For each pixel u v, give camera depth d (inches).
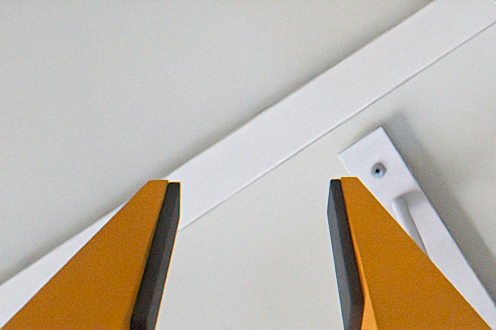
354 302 3.25
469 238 9.53
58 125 10.13
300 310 9.52
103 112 10.12
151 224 3.52
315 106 9.46
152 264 3.29
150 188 3.90
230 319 9.56
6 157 10.10
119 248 3.27
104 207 9.90
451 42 9.49
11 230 9.93
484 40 9.95
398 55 9.50
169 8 10.30
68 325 2.70
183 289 9.66
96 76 10.21
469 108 9.81
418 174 9.71
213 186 9.38
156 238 3.49
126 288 2.97
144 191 3.86
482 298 9.13
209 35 10.20
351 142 9.83
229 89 10.06
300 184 9.78
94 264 3.11
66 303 2.82
